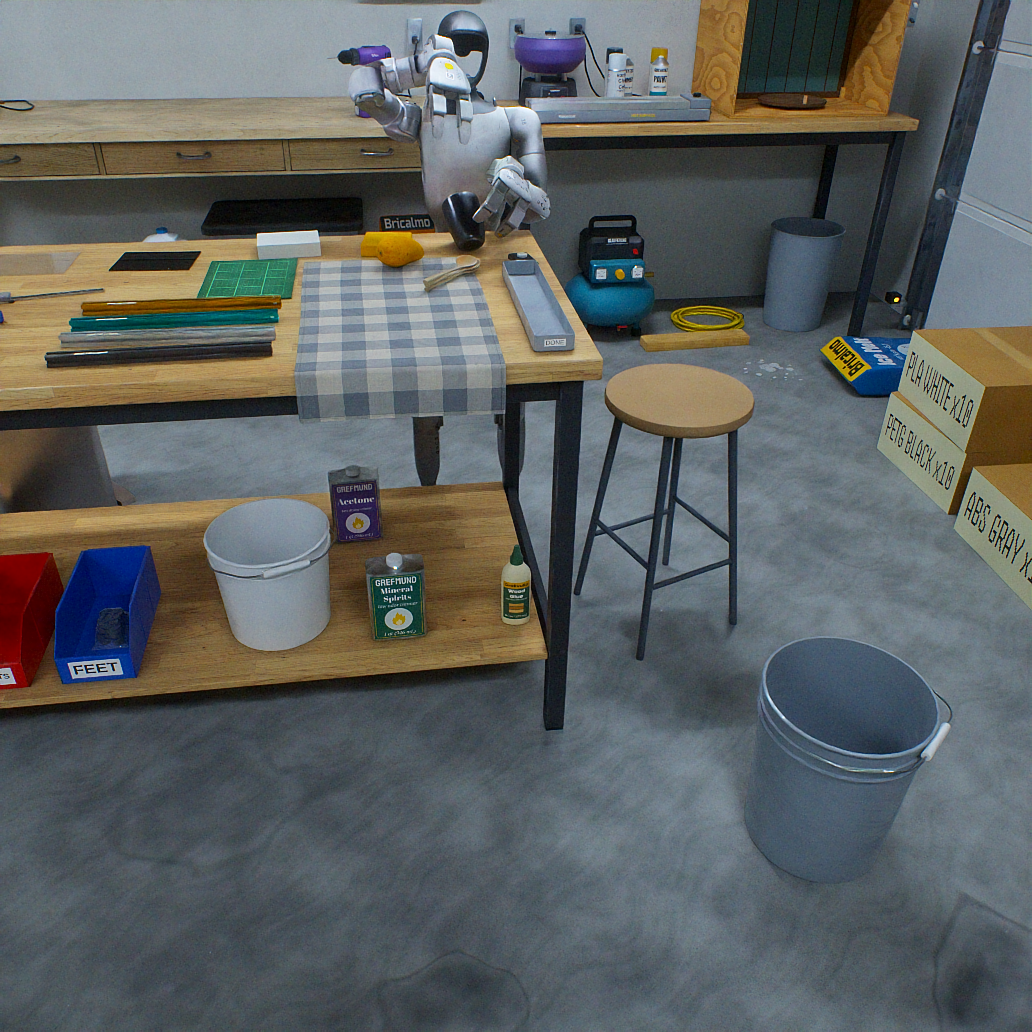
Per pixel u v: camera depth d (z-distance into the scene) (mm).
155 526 2256
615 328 3980
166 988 1503
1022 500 2413
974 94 3551
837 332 3963
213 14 3428
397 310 1681
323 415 1474
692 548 2579
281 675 1814
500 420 2484
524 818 1795
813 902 1646
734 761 1923
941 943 1582
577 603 2365
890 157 3489
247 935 1583
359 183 3826
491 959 1550
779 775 1602
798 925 1608
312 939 1578
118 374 1436
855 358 3442
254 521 1947
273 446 3058
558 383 1554
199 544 2192
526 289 1780
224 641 1898
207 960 1544
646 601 2113
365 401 1473
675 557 2541
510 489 2420
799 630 2283
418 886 1667
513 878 1682
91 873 1683
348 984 1512
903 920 1618
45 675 1808
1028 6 3153
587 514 2723
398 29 3541
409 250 1856
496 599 2024
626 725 2006
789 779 1582
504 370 1480
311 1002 1486
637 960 1551
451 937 1583
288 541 1987
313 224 3390
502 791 1851
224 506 2335
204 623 1946
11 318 1633
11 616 1955
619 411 1958
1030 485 2479
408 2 3497
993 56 3334
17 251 1962
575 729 1995
